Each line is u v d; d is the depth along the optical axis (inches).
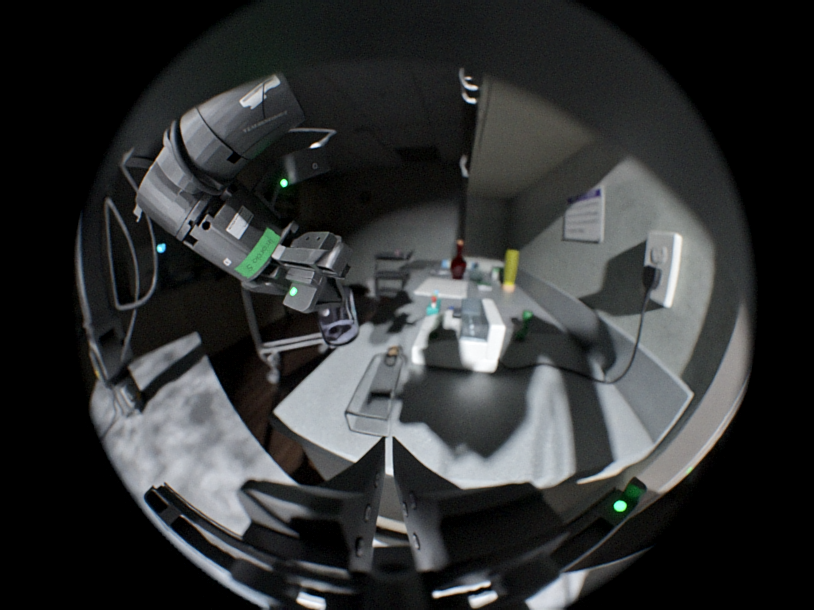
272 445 31.75
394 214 131.72
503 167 26.07
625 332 9.87
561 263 22.51
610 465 4.46
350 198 134.29
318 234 4.81
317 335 65.94
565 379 11.54
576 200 17.17
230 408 6.32
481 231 54.55
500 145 18.77
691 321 3.59
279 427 8.21
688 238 3.52
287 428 7.87
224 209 2.86
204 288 48.38
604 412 7.66
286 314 96.75
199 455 3.22
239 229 3.39
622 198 9.50
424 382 12.42
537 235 31.14
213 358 53.68
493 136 16.87
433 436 8.39
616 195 10.20
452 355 13.17
